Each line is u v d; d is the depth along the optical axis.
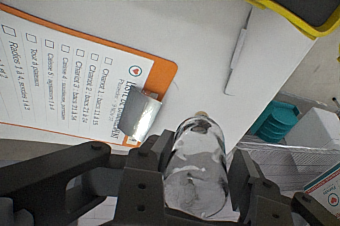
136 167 0.071
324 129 1.277
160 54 0.276
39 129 0.331
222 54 0.294
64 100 0.293
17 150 1.059
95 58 0.253
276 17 0.259
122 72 0.280
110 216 0.875
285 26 0.272
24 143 1.100
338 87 1.519
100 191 0.075
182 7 0.230
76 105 0.307
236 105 0.387
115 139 0.394
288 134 1.581
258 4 0.156
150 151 0.086
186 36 0.262
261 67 0.325
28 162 0.052
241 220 0.089
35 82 0.257
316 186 1.262
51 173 0.051
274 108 1.292
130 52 0.260
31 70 0.241
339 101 1.669
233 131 0.450
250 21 0.259
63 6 0.197
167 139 0.108
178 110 0.370
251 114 0.415
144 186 0.055
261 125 1.373
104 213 0.871
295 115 1.338
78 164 0.060
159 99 0.337
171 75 0.304
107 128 0.365
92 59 0.253
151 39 0.255
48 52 0.229
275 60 0.318
